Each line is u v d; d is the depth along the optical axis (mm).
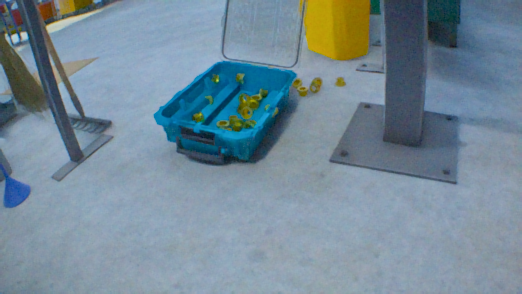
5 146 1239
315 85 1151
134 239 710
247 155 884
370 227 656
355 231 654
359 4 1302
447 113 966
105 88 1568
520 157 734
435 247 579
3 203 864
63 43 3221
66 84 1152
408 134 825
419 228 627
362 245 622
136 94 1419
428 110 995
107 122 1188
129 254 674
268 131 1011
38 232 750
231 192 807
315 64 1410
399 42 714
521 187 648
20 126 1400
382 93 1123
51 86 873
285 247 648
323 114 1052
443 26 1796
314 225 685
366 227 658
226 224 721
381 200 713
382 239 624
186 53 1807
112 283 608
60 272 634
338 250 622
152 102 1315
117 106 1345
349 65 1362
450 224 616
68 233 741
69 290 592
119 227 747
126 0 5787
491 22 1886
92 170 966
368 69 1287
